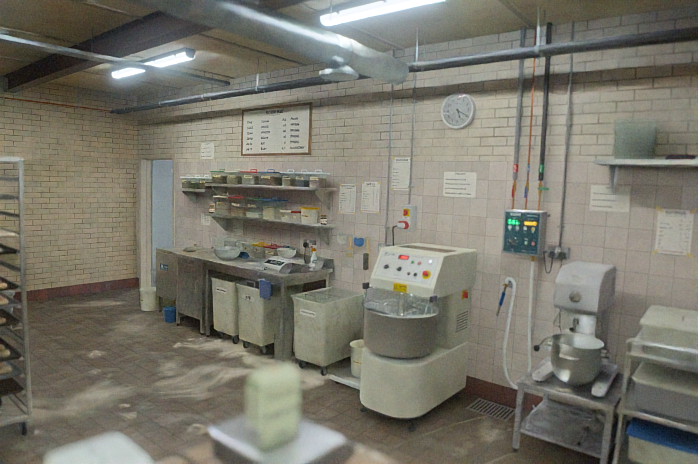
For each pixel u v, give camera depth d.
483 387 4.091
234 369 4.520
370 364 3.580
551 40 3.604
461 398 4.067
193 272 5.515
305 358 4.487
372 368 3.566
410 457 3.136
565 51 3.201
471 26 3.732
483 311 4.062
